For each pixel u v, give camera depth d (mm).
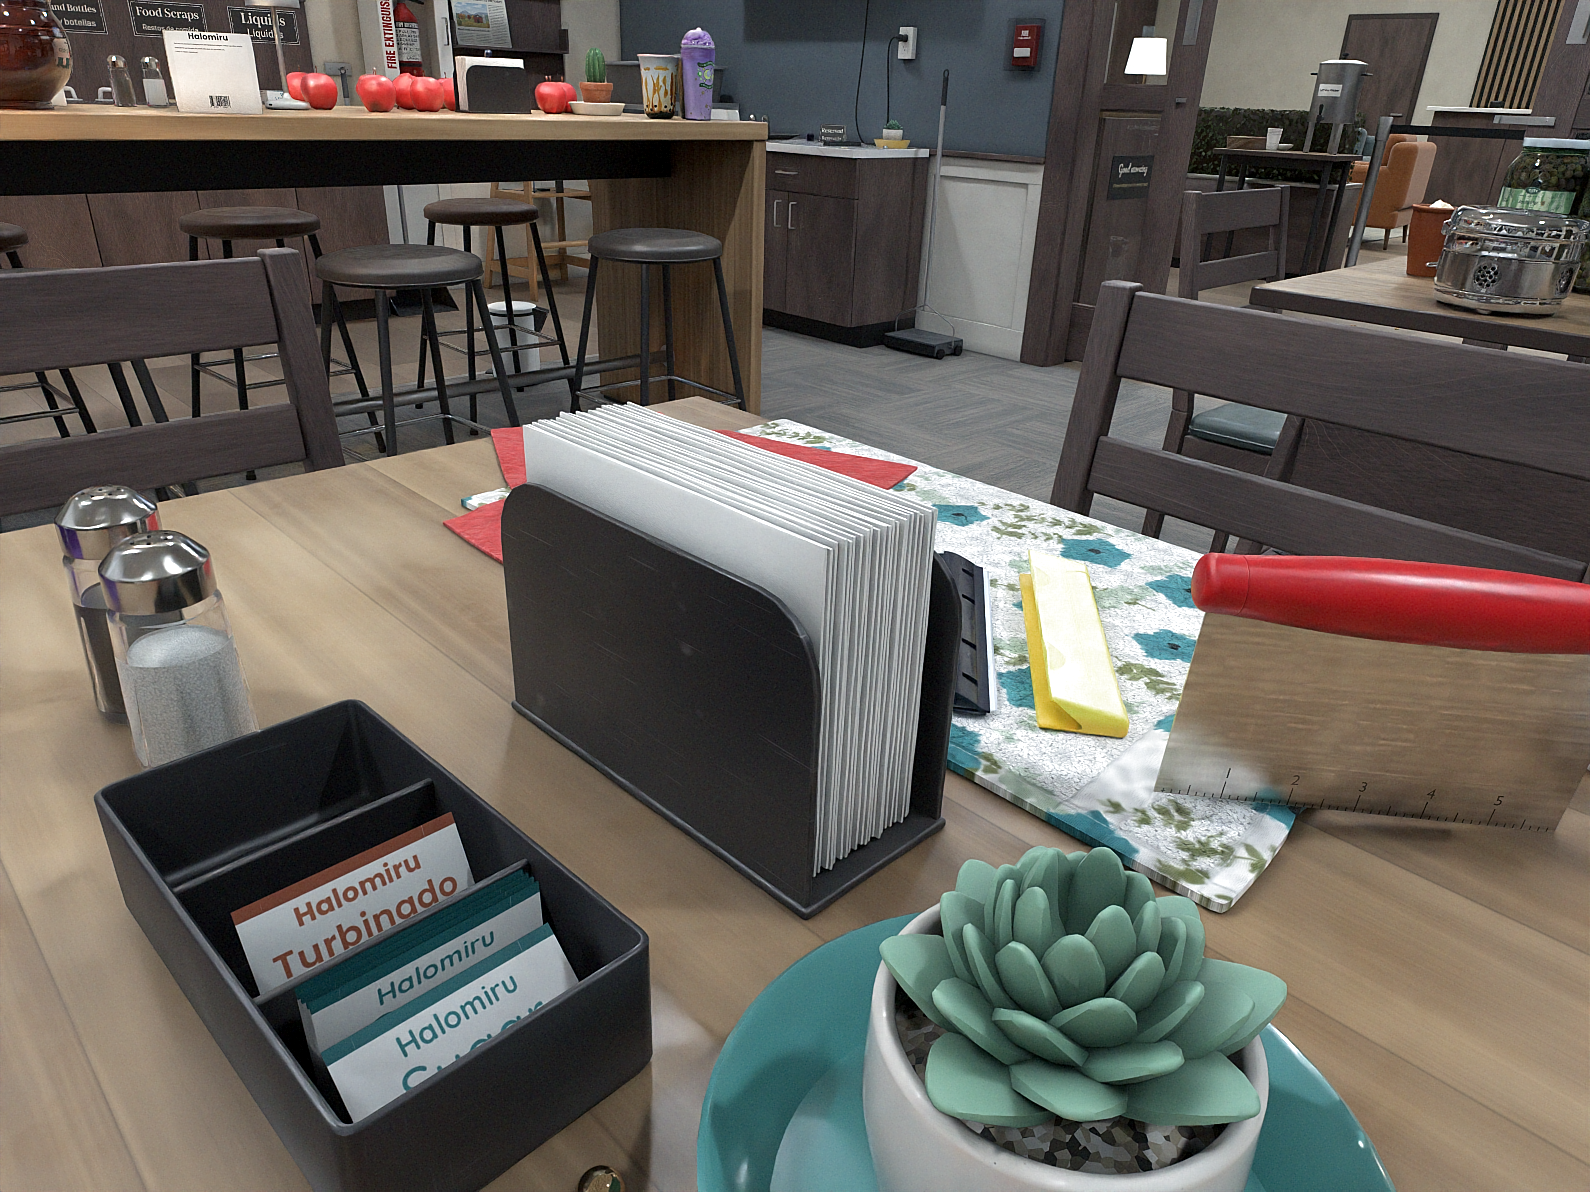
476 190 5508
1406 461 1161
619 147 3010
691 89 2757
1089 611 531
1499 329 1429
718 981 324
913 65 4493
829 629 322
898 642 350
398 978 266
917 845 386
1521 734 387
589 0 5595
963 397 3932
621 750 405
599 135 2549
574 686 417
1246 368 828
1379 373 762
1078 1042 203
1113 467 917
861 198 4330
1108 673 475
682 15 5398
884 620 338
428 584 571
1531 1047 311
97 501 407
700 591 340
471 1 5144
